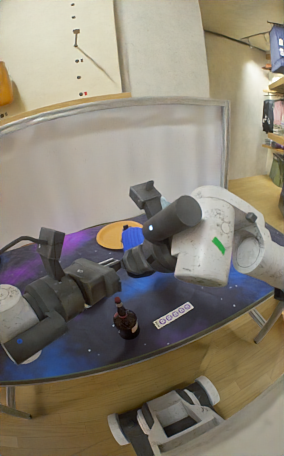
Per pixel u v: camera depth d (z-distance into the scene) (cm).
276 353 96.7
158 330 50.8
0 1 42.3
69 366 41.7
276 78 247.6
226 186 114.5
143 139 89.6
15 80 88.4
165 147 94.8
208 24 181.6
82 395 89.5
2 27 59.0
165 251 27.2
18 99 96.9
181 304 57.8
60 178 84.5
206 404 69.2
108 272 34.5
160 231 23.5
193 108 88.1
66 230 98.3
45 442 57.2
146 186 32.9
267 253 23.4
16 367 39.2
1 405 54.4
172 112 86.8
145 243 32.6
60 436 63.0
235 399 78.4
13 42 70.8
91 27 84.5
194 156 102.7
